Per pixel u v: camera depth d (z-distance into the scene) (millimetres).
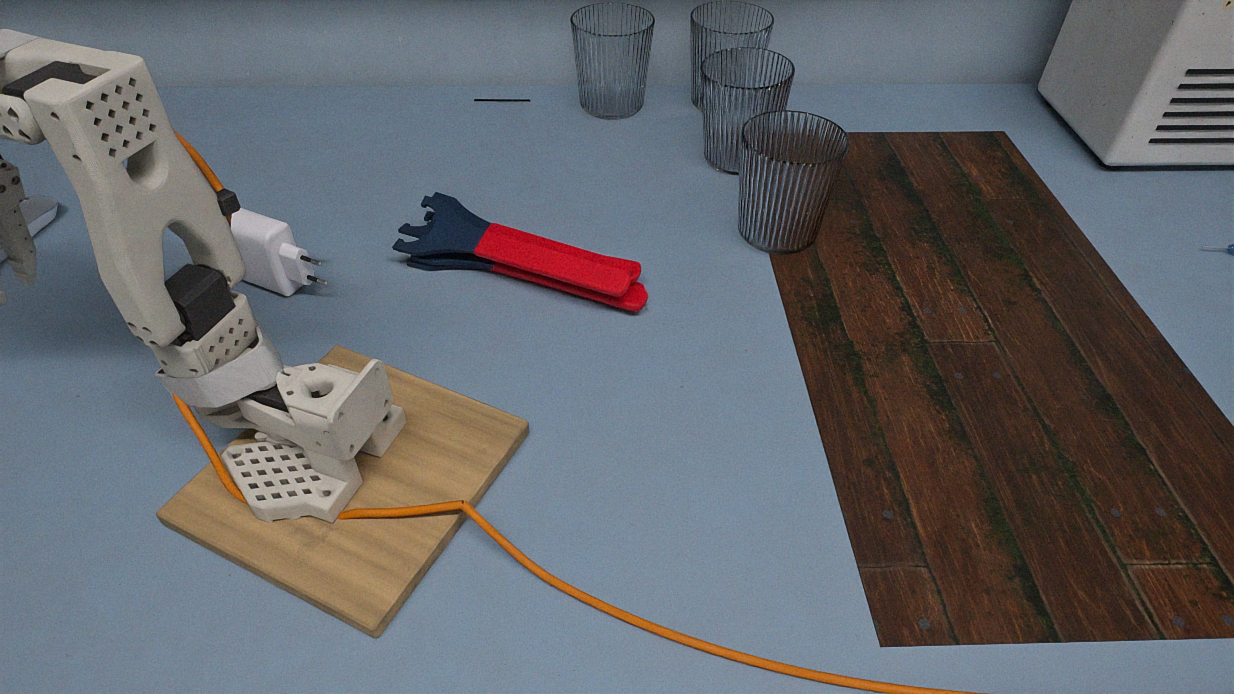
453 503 470
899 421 555
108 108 355
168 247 692
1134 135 762
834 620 449
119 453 529
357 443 460
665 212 738
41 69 368
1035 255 695
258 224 609
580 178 779
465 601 455
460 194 757
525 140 831
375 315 631
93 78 362
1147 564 476
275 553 460
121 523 490
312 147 816
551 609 452
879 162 804
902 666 430
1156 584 466
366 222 722
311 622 445
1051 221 732
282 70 912
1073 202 758
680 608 453
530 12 875
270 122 853
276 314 631
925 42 912
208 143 820
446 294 650
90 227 381
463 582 464
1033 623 448
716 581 466
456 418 536
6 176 469
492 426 531
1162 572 472
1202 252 702
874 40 909
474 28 885
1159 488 516
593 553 478
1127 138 764
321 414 445
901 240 709
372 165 792
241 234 610
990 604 456
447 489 494
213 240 434
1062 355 604
